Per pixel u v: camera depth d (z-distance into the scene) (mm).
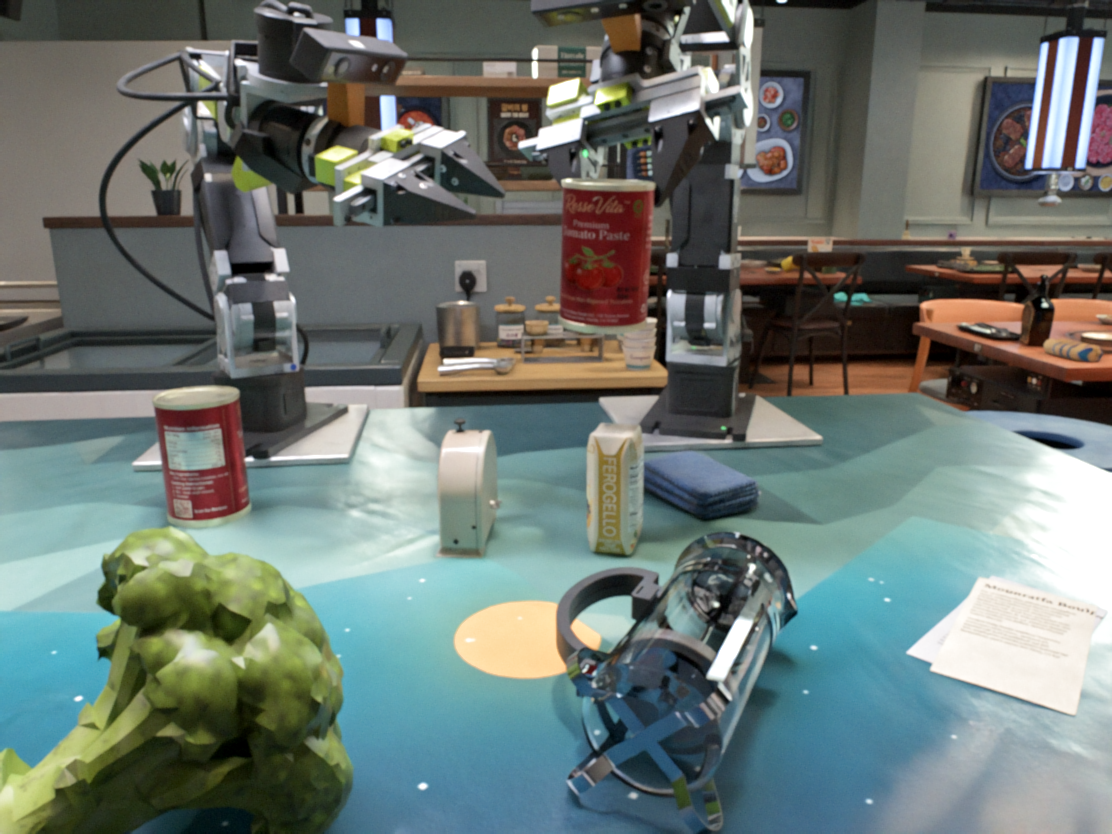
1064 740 431
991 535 697
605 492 643
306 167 681
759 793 394
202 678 299
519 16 6294
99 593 354
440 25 6258
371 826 373
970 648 519
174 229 2155
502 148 6535
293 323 932
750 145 4872
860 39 6347
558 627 456
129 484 822
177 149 2741
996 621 552
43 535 696
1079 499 781
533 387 1827
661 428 956
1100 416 2477
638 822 376
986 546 675
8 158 2709
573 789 389
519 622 555
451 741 432
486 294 2278
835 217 6898
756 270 5271
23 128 2688
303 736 317
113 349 2139
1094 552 663
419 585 608
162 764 327
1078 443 1524
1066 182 6978
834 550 669
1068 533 701
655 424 981
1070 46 4881
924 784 399
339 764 335
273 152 686
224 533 702
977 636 533
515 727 444
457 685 483
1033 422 1642
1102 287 6544
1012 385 2625
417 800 389
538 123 6510
